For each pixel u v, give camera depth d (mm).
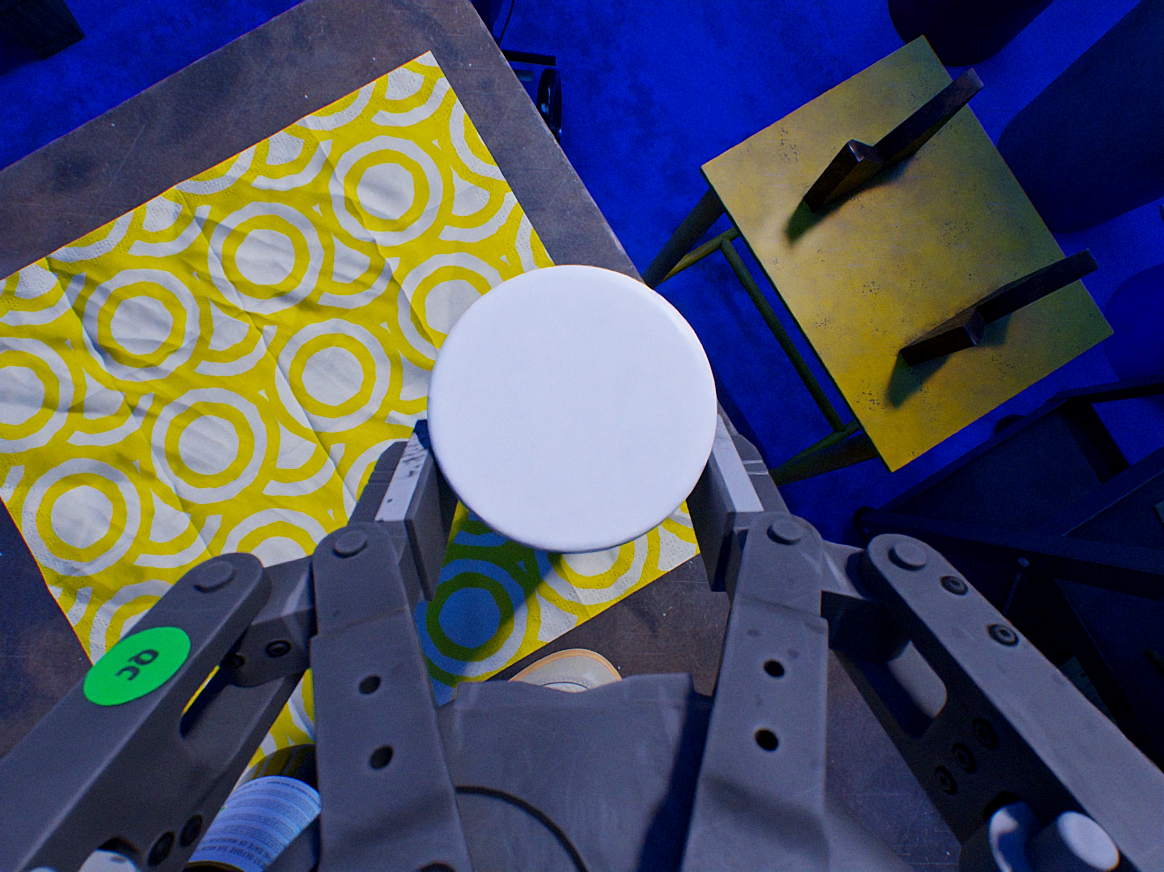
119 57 1109
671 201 1121
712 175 591
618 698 68
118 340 292
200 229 295
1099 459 984
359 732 58
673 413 109
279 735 286
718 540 103
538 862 53
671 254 782
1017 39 1152
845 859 54
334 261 296
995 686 68
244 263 295
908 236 593
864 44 1144
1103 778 59
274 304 295
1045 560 580
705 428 109
